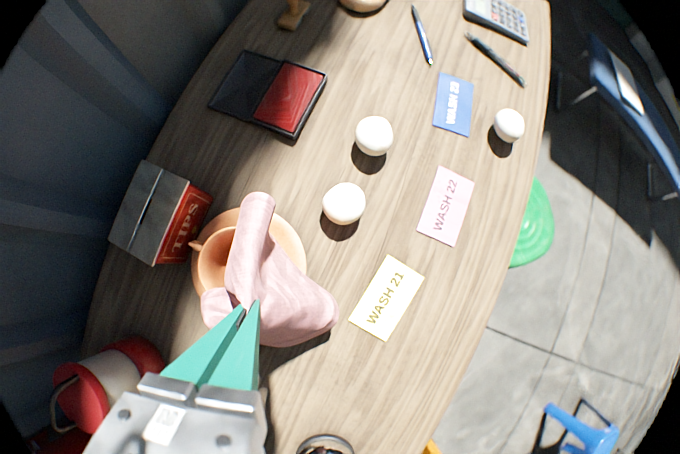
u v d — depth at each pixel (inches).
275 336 10.61
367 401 14.75
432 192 15.68
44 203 9.45
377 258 15.36
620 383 46.70
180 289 14.75
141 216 11.49
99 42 8.35
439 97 16.17
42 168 9.16
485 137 16.22
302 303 10.71
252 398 4.47
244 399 4.43
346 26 16.40
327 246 15.29
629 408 46.34
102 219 14.06
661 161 34.80
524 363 46.01
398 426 14.70
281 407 14.51
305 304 10.87
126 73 11.04
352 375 14.83
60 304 12.96
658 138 33.87
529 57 17.04
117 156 14.32
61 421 12.29
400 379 14.92
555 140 49.80
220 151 15.41
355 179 15.63
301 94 15.30
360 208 14.04
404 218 15.59
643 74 56.70
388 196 15.64
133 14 9.92
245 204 10.23
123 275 14.62
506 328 46.34
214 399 4.35
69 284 13.51
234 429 3.76
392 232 15.50
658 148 33.72
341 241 15.34
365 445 14.53
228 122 15.56
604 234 48.95
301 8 15.68
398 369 14.96
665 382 47.90
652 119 34.55
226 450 3.38
